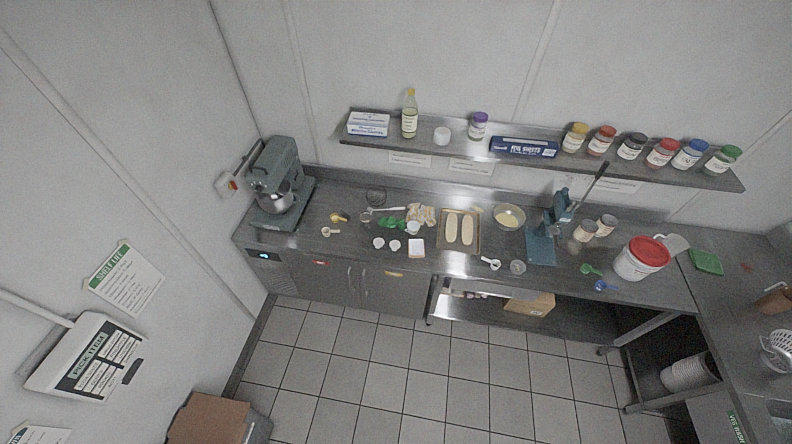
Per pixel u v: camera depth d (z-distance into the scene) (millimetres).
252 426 1750
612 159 1594
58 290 1047
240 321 2202
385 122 1650
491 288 1871
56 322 1031
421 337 2478
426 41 1472
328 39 1542
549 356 2403
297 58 1641
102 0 1049
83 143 1056
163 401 1591
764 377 1484
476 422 2130
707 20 1235
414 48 1505
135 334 1240
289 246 1903
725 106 1466
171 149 1411
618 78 1453
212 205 1736
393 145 1637
